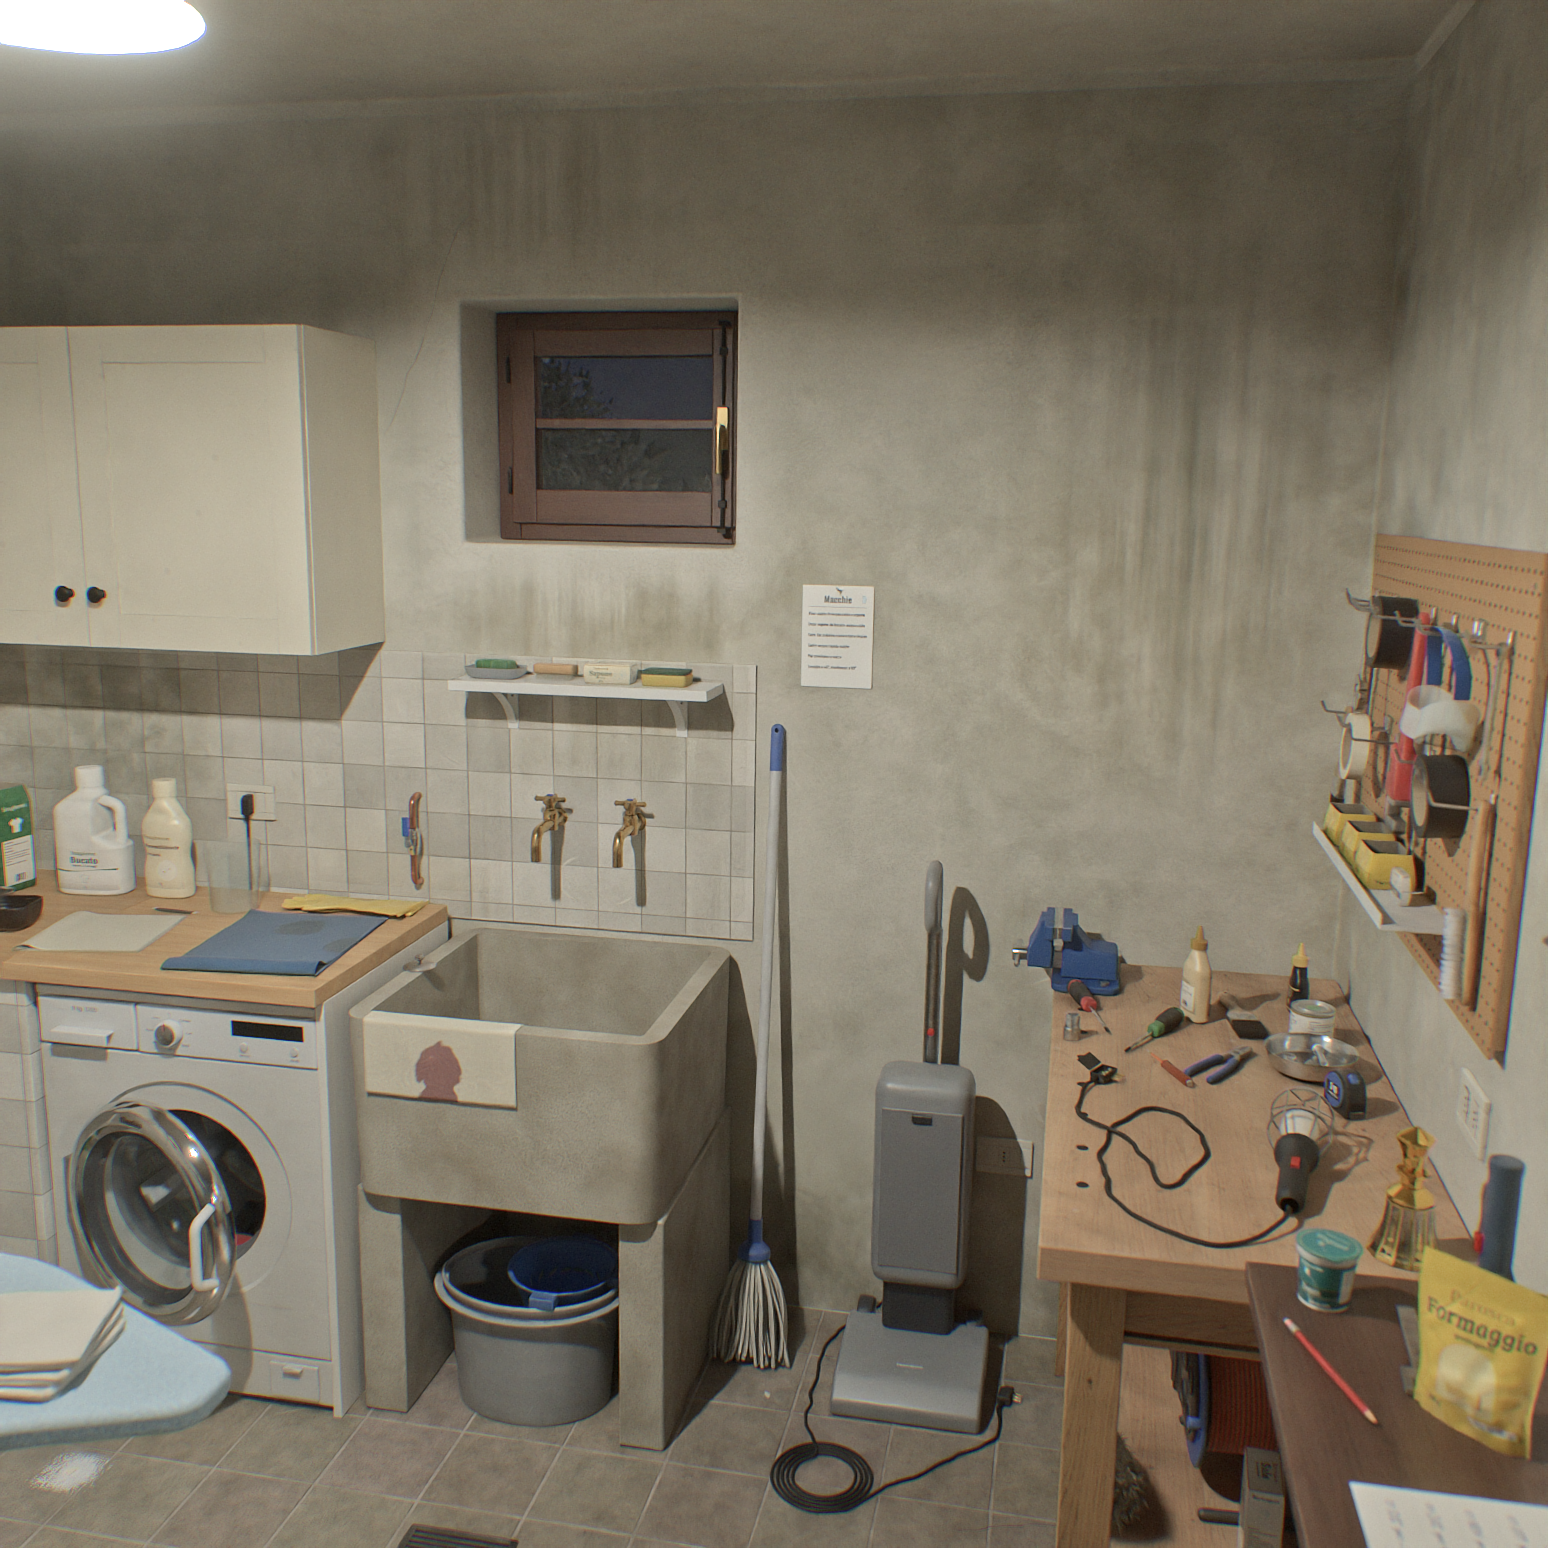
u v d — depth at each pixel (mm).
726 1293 3090
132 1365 1571
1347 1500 1269
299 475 2848
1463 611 2024
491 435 3257
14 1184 2948
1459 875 1972
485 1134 2713
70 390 2915
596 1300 2834
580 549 3092
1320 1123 2229
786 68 2742
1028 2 2355
